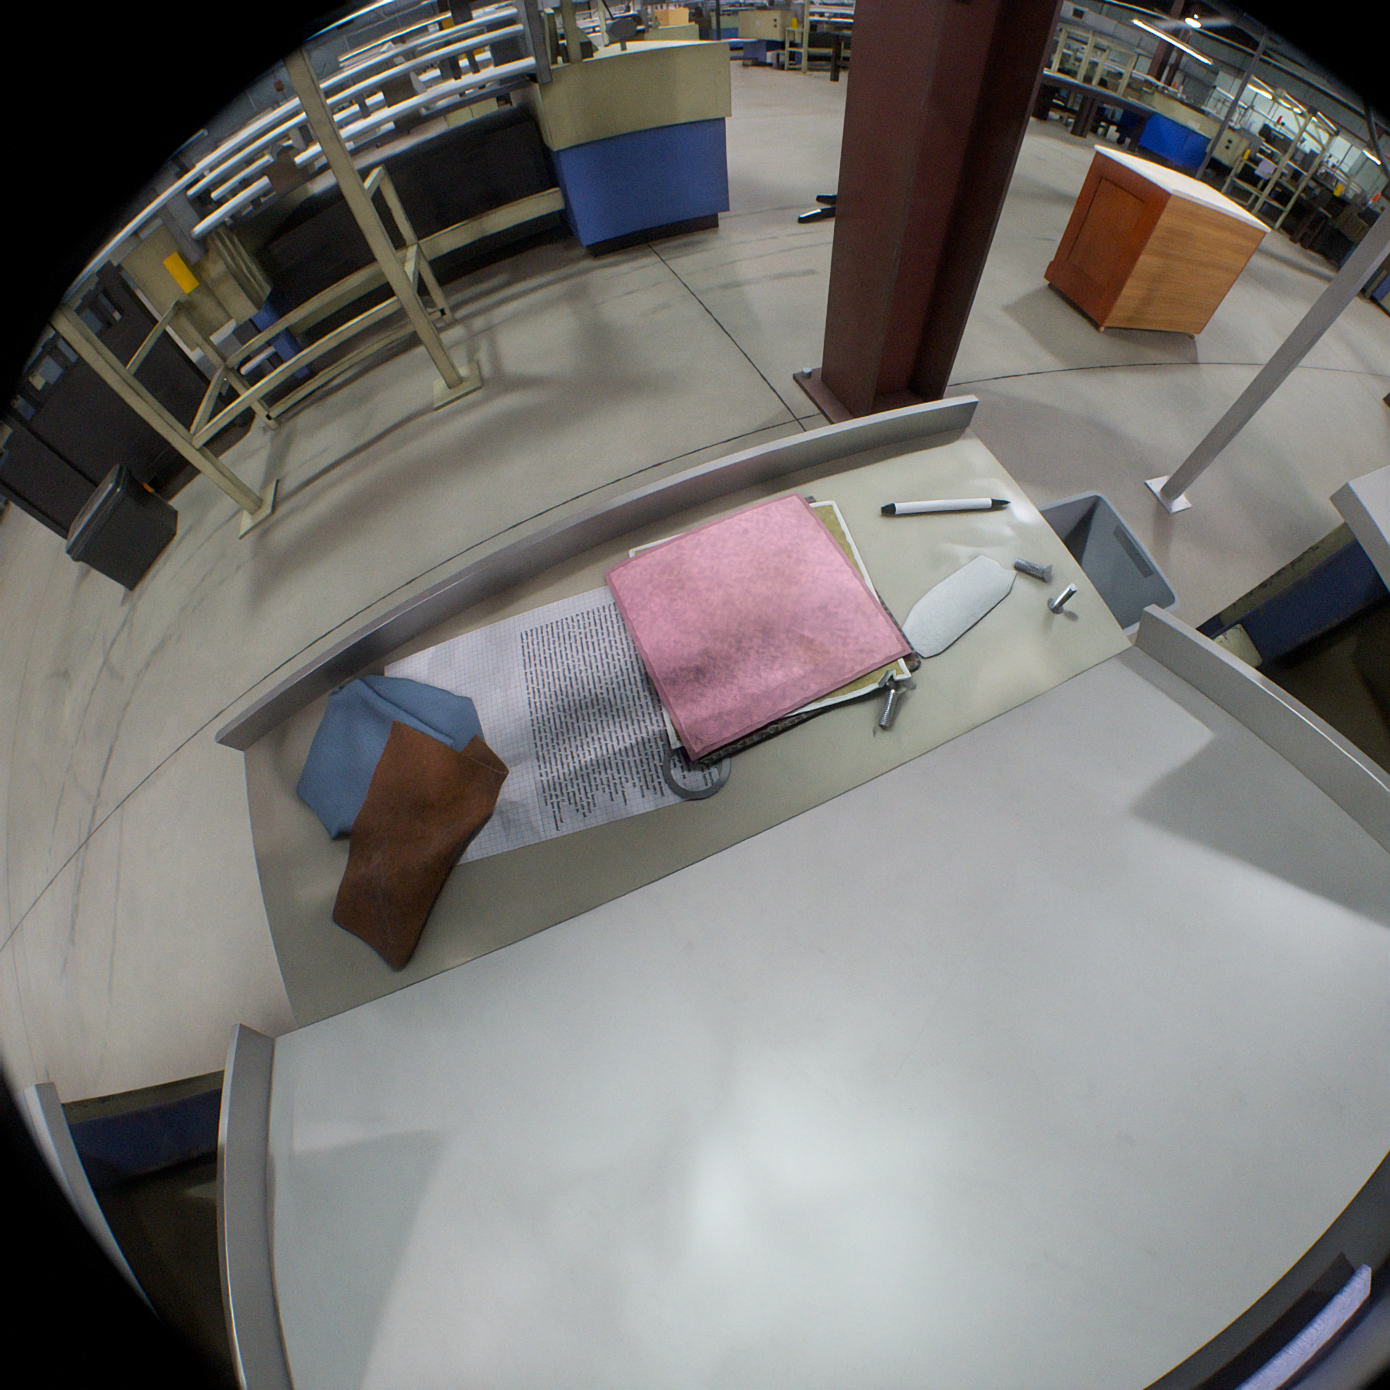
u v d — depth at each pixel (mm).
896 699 410
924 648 428
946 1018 186
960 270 871
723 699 404
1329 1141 101
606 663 418
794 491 472
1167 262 1166
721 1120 173
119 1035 668
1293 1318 61
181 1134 186
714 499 466
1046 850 227
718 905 244
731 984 215
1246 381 1571
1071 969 187
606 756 398
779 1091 179
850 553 447
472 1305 116
